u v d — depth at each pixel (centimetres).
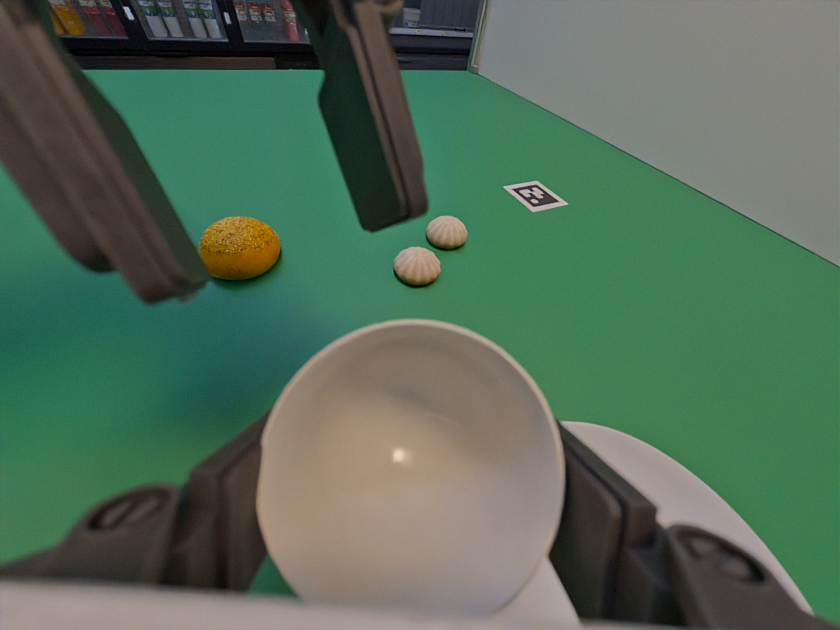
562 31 61.3
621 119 56.5
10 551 14.1
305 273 27.9
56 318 22.3
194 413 19.0
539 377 23.4
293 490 6.8
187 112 48.3
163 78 57.2
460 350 7.4
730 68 42.1
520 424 7.3
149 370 20.5
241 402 19.8
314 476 7.8
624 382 23.9
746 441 21.7
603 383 23.6
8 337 20.9
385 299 26.9
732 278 34.5
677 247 37.6
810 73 36.3
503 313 27.3
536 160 50.4
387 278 28.6
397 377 10.6
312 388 6.9
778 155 40.5
